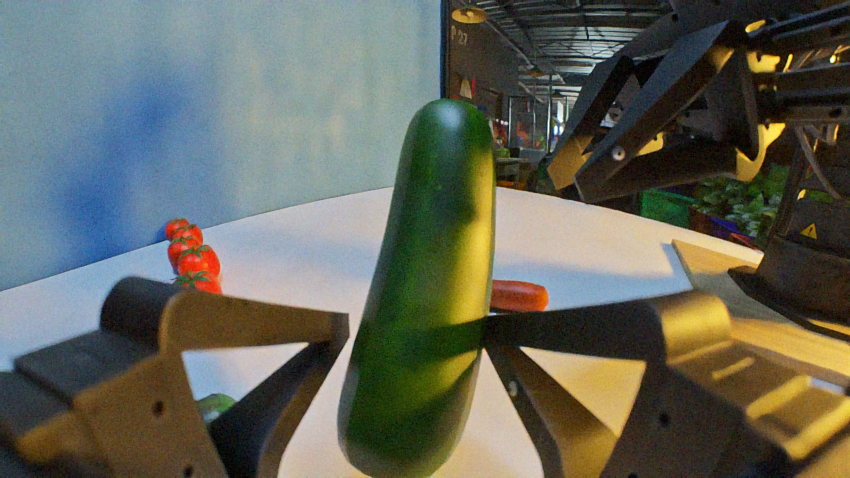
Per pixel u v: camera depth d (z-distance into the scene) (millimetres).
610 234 453
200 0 292
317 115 611
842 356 78
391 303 80
